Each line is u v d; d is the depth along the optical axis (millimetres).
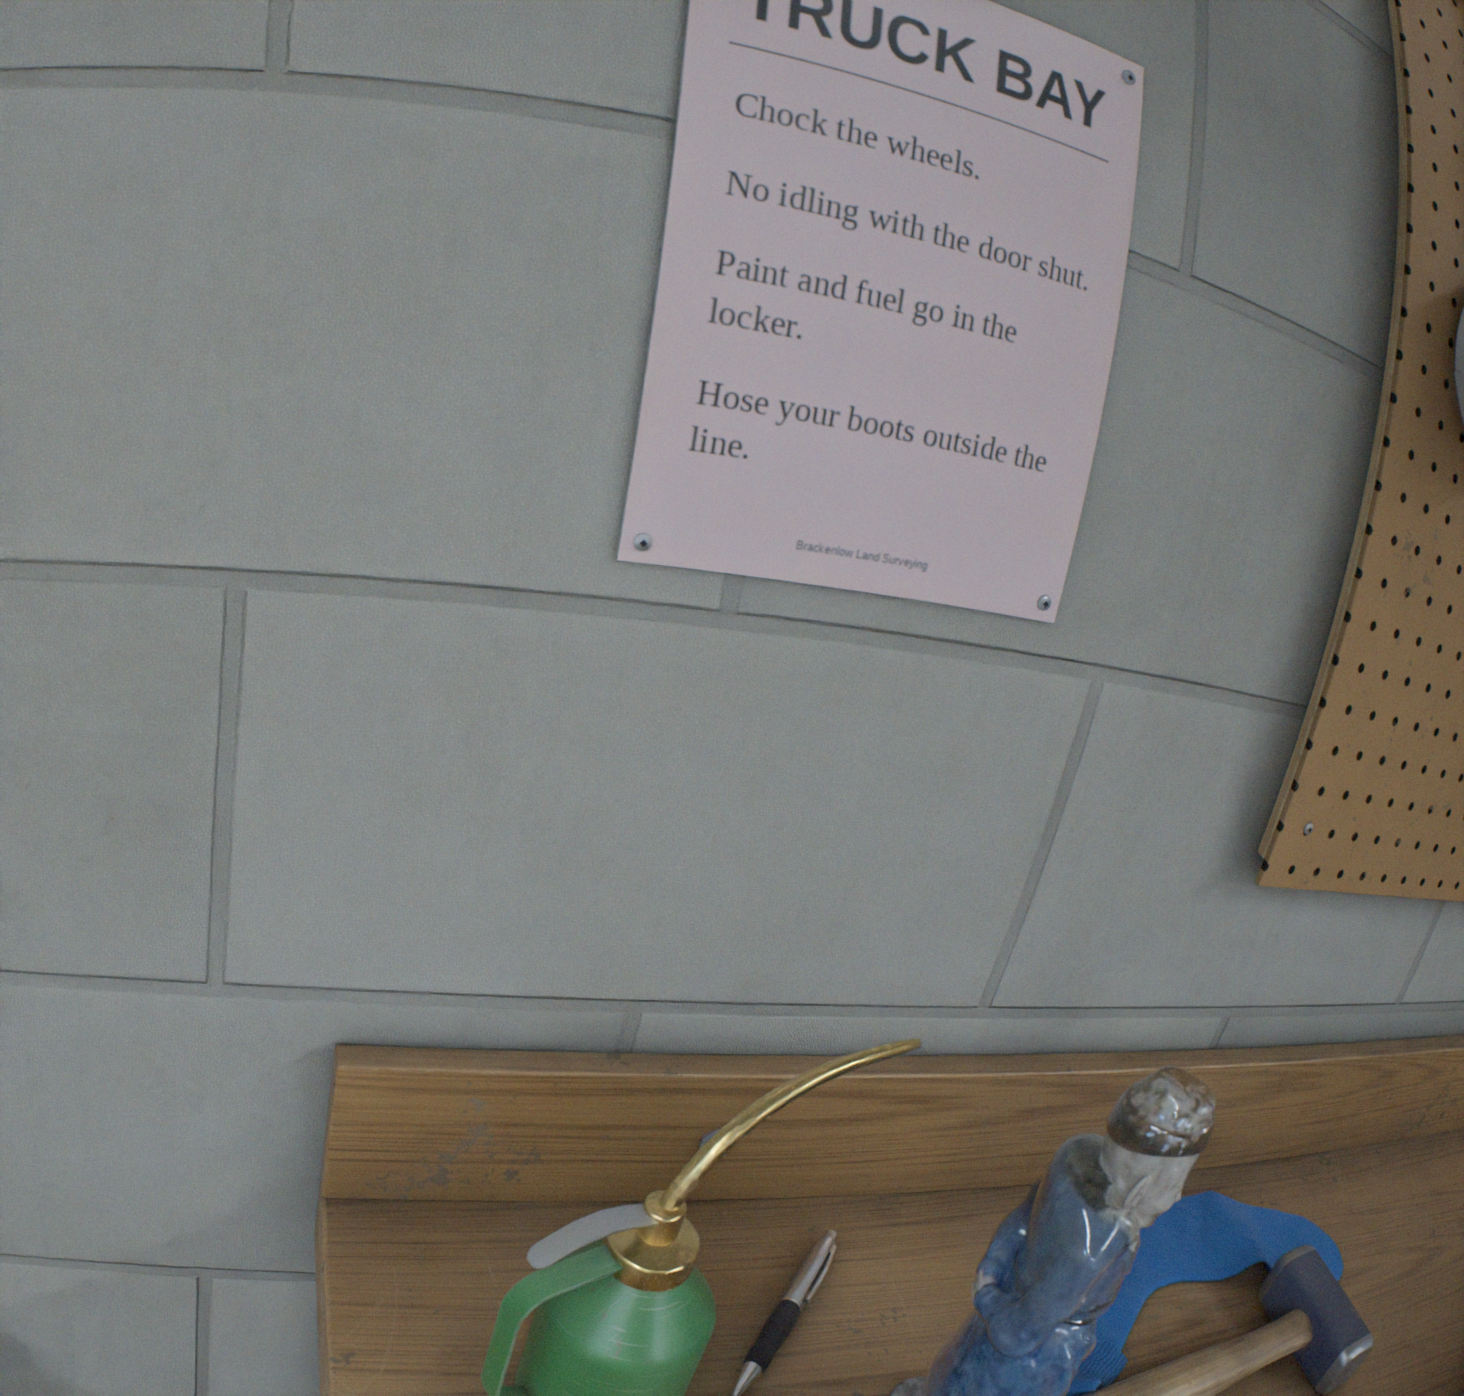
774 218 459
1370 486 501
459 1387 596
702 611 553
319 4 418
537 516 530
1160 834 620
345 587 545
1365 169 411
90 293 476
